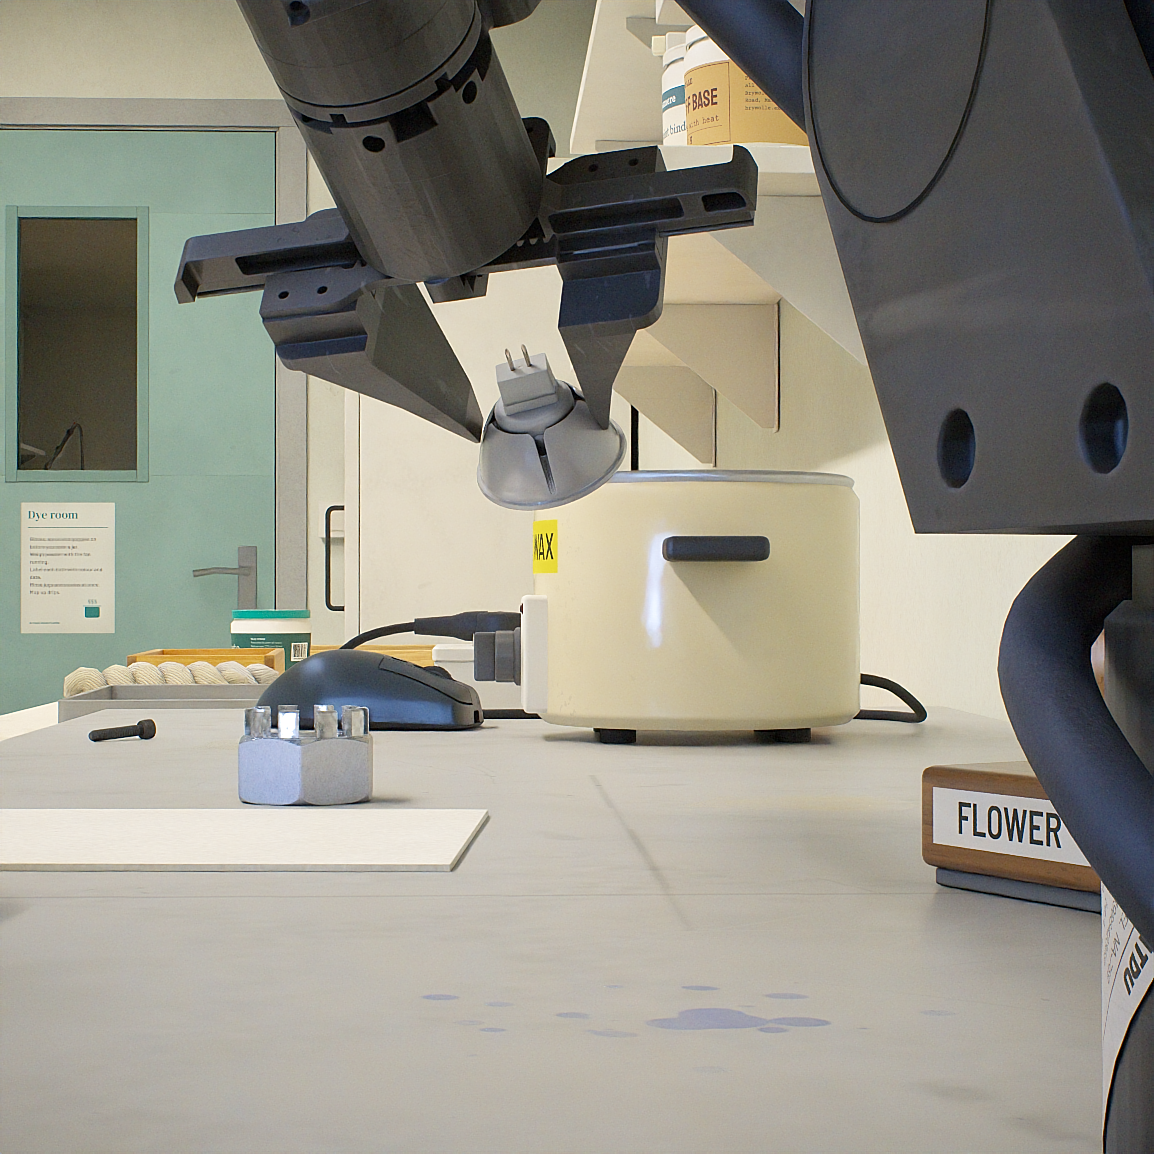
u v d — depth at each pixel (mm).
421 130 573
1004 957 447
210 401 5041
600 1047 358
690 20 1407
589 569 1090
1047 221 148
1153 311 136
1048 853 516
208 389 5041
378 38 547
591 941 468
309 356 641
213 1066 344
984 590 1372
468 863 605
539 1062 347
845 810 754
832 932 480
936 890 549
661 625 1072
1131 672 159
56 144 5032
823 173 182
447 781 874
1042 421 148
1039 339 149
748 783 863
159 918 502
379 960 444
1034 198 149
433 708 1201
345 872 586
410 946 462
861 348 1692
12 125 5028
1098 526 149
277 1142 296
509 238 611
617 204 616
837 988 412
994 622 1345
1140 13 154
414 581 4339
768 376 2317
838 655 1104
